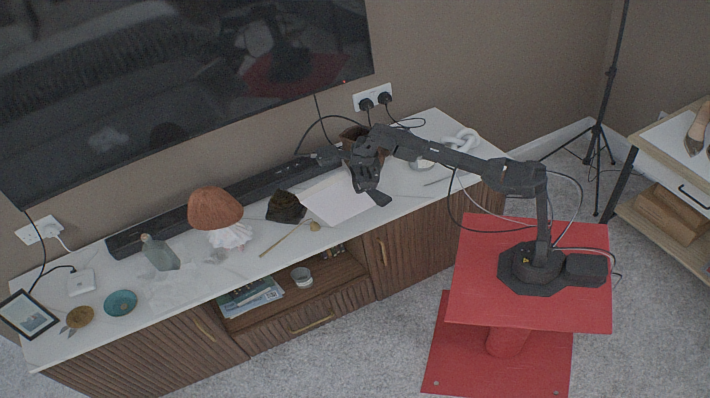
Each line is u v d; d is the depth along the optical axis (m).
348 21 1.337
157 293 1.409
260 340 1.740
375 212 1.561
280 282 1.781
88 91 1.108
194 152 1.565
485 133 2.268
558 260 1.290
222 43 1.205
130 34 1.057
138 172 1.507
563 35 2.008
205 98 1.306
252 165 1.731
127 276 1.464
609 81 1.928
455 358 1.883
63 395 1.865
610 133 2.558
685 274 2.027
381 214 1.553
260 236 1.534
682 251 1.900
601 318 1.231
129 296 1.399
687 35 1.763
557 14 1.886
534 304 1.290
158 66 1.162
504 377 1.798
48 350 1.280
